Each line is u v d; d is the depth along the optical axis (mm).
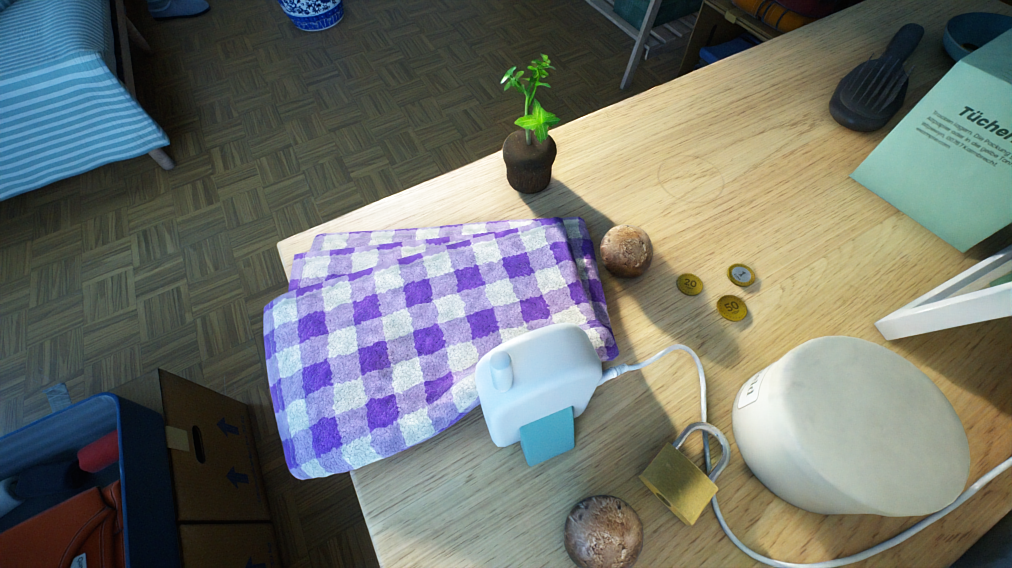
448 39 2110
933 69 506
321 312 340
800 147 445
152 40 2175
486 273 355
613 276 370
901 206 396
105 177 1675
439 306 341
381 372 314
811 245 381
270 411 1185
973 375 317
